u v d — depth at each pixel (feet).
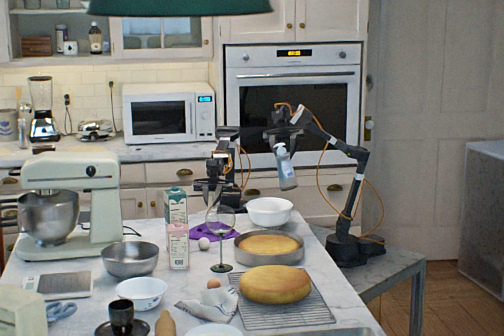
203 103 13.699
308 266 7.998
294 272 7.323
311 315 6.851
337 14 13.061
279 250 8.055
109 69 14.661
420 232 15.733
